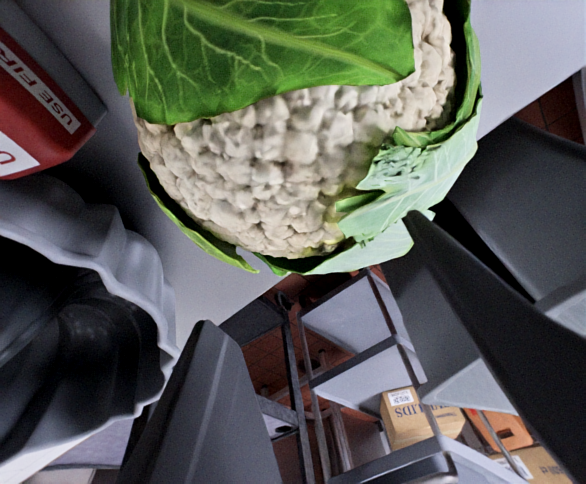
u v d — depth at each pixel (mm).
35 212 183
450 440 1010
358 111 115
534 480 2064
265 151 116
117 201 263
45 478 1686
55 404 312
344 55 97
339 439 1758
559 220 563
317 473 2389
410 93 120
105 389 318
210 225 159
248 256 322
